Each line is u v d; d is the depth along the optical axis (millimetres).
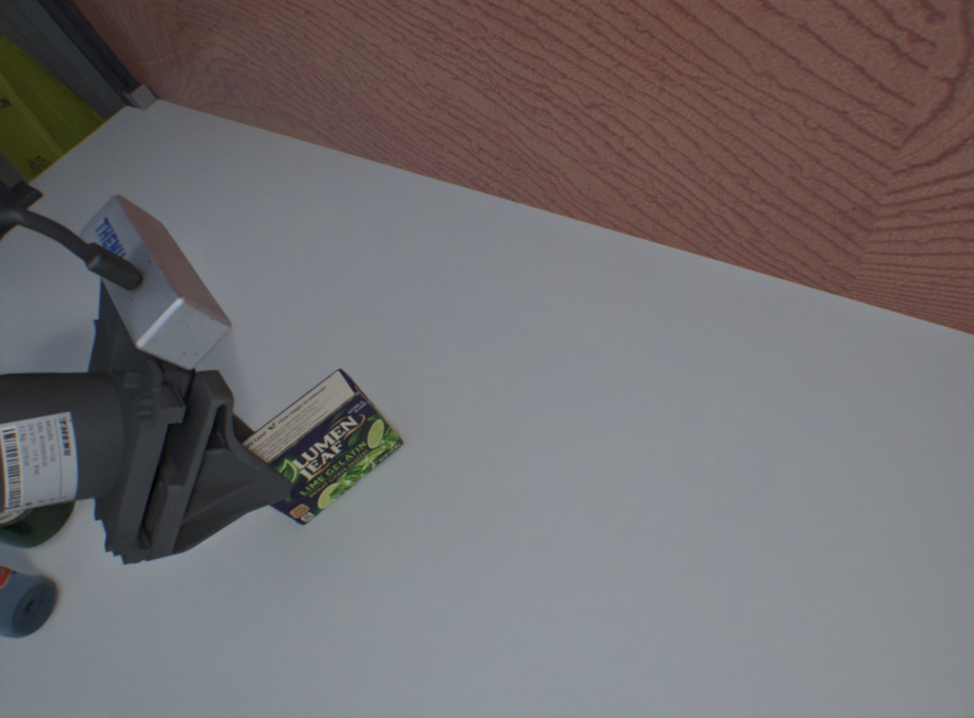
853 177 301
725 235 387
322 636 341
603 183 420
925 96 252
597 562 320
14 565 440
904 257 318
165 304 208
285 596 362
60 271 667
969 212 278
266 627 354
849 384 334
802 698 261
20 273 691
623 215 434
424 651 320
